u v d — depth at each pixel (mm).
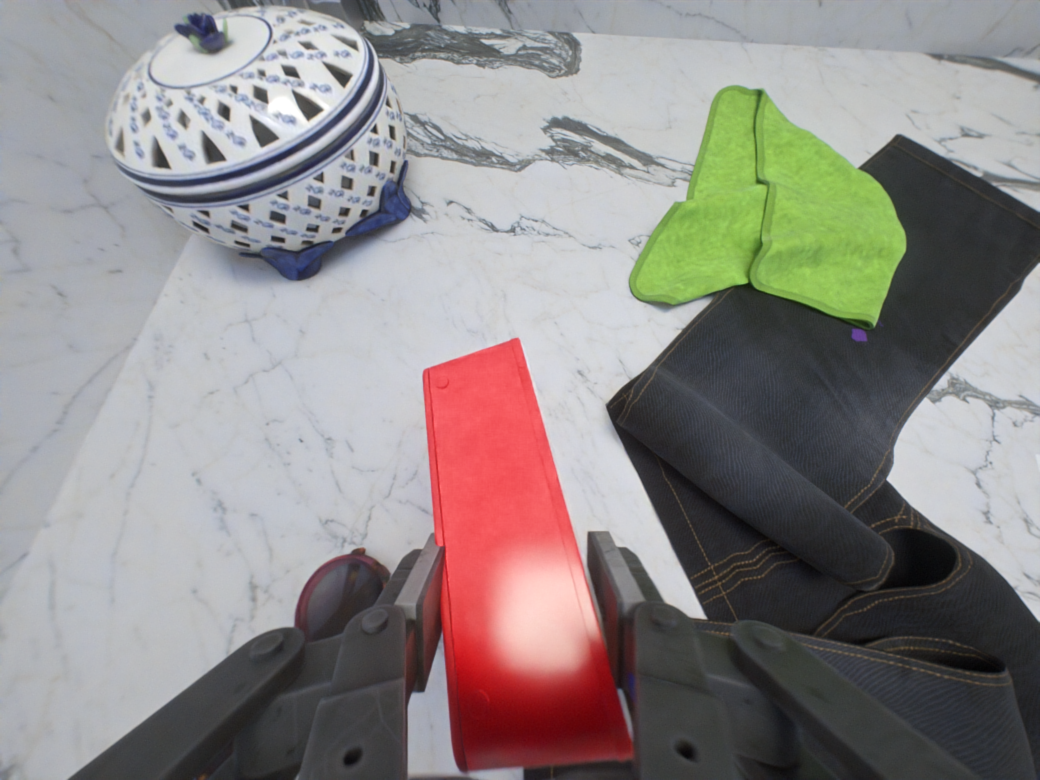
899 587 209
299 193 242
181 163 214
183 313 309
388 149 270
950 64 360
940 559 227
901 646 210
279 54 219
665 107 358
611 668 87
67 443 268
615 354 282
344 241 325
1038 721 186
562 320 293
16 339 236
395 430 271
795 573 230
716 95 355
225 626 237
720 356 262
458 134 358
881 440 245
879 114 344
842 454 237
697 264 297
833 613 222
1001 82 350
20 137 225
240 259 324
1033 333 274
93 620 241
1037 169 318
